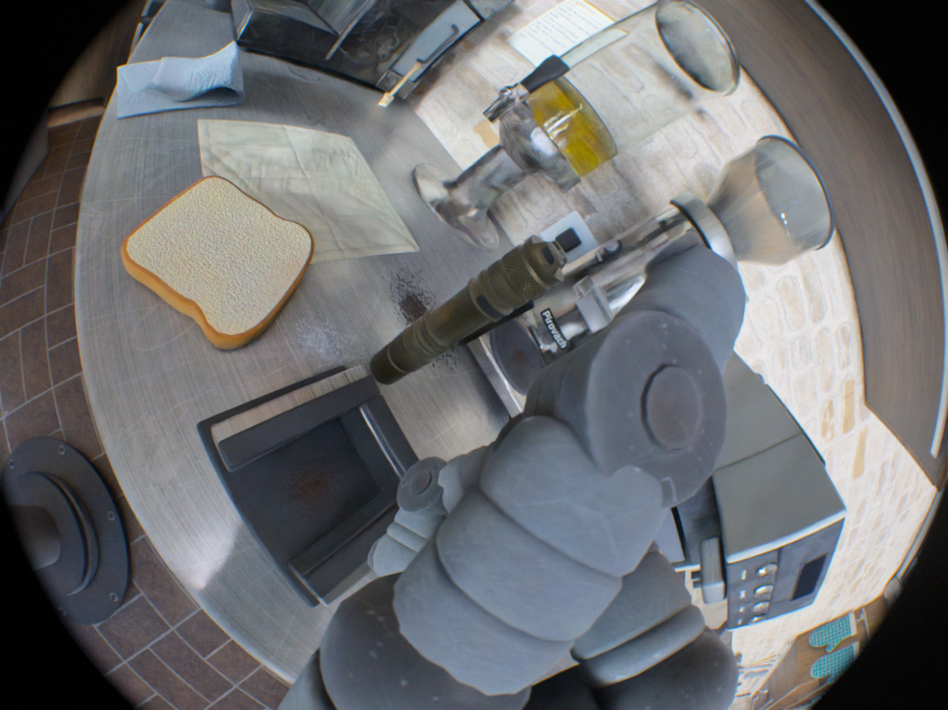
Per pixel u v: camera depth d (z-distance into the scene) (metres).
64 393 0.241
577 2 0.265
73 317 0.301
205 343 0.114
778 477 0.130
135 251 0.077
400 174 0.341
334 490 0.133
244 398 0.123
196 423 0.097
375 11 0.229
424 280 0.284
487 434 0.258
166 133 0.100
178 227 0.101
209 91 0.133
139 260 0.079
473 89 0.457
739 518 0.133
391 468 0.138
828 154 0.133
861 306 0.192
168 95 0.087
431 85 0.492
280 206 0.181
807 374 0.311
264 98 0.196
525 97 0.217
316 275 0.189
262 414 0.099
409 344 0.165
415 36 0.318
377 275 0.237
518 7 0.323
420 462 0.062
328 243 0.207
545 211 0.496
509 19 0.347
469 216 0.398
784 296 0.310
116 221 0.072
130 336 0.078
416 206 0.335
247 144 0.167
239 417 0.090
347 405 0.126
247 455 0.083
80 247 0.050
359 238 0.236
